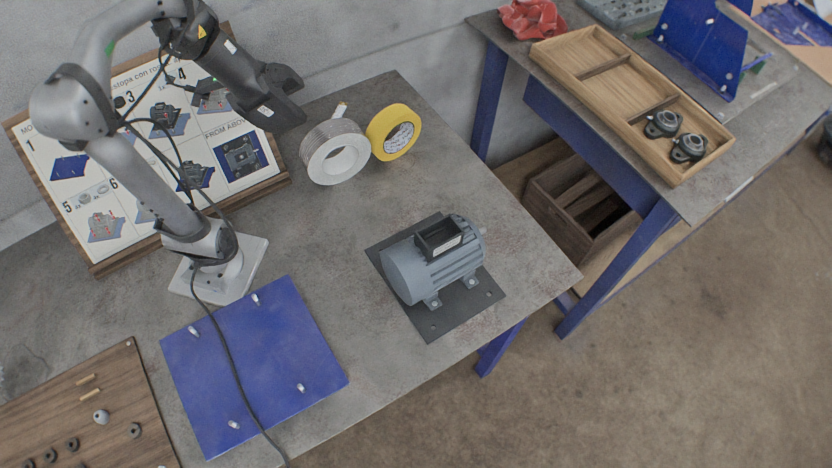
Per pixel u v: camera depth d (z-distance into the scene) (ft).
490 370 4.837
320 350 2.418
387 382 2.427
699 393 4.897
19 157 2.162
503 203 3.083
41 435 2.073
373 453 4.501
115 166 1.598
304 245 2.852
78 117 1.267
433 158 3.265
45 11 1.892
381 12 3.243
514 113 5.413
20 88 2.082
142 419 2.193
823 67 3.825
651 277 5.719
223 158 2.805
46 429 2.095
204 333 2.426
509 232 2.964
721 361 5.111
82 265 2.690
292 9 2.817
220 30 2.015
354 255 2.830
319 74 3.382
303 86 2.580
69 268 2.672
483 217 3.017
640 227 3.299
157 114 2.500
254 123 2.431
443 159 3.264
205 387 2.267
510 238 2.940
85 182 2.413
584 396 4.885
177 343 2.384
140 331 2.487
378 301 2.677
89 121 1.315
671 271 5.777
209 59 2.017
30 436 2.060
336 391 2.310
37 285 2.588
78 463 2.024
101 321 2.499
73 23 2.037
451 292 2.708
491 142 5.639
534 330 5.294
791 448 4.494
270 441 2.152
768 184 6.729
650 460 4.494
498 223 2.997
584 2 3.870
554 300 4.960
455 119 4.844
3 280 2.585
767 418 4.708
